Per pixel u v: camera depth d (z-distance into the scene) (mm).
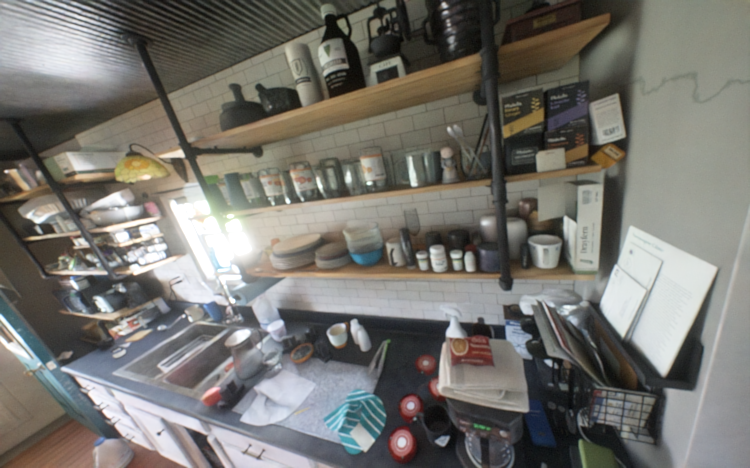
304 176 837
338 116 843
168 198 1550
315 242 1083
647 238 493
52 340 2049
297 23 864
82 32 727
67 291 1829
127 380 1290
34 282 1995
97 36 755
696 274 383
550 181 844
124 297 1893
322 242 1137
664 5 399
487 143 864
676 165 407
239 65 1062
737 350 362
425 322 1220
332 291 1385
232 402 1032
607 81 582
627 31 494
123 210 1457
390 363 1106
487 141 861
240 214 969
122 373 1348
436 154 775
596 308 644
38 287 2010
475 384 606
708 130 346
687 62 368
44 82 948
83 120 1390
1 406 1873
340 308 1415
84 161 1308
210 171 1351
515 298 1043
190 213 1489
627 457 660
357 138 1011
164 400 1117
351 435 828
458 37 619
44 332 2017
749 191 302
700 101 354
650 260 477
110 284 1944
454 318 1061
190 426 1117
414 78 599
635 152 507
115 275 1498
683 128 387
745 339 354
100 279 1916
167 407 1093
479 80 699
